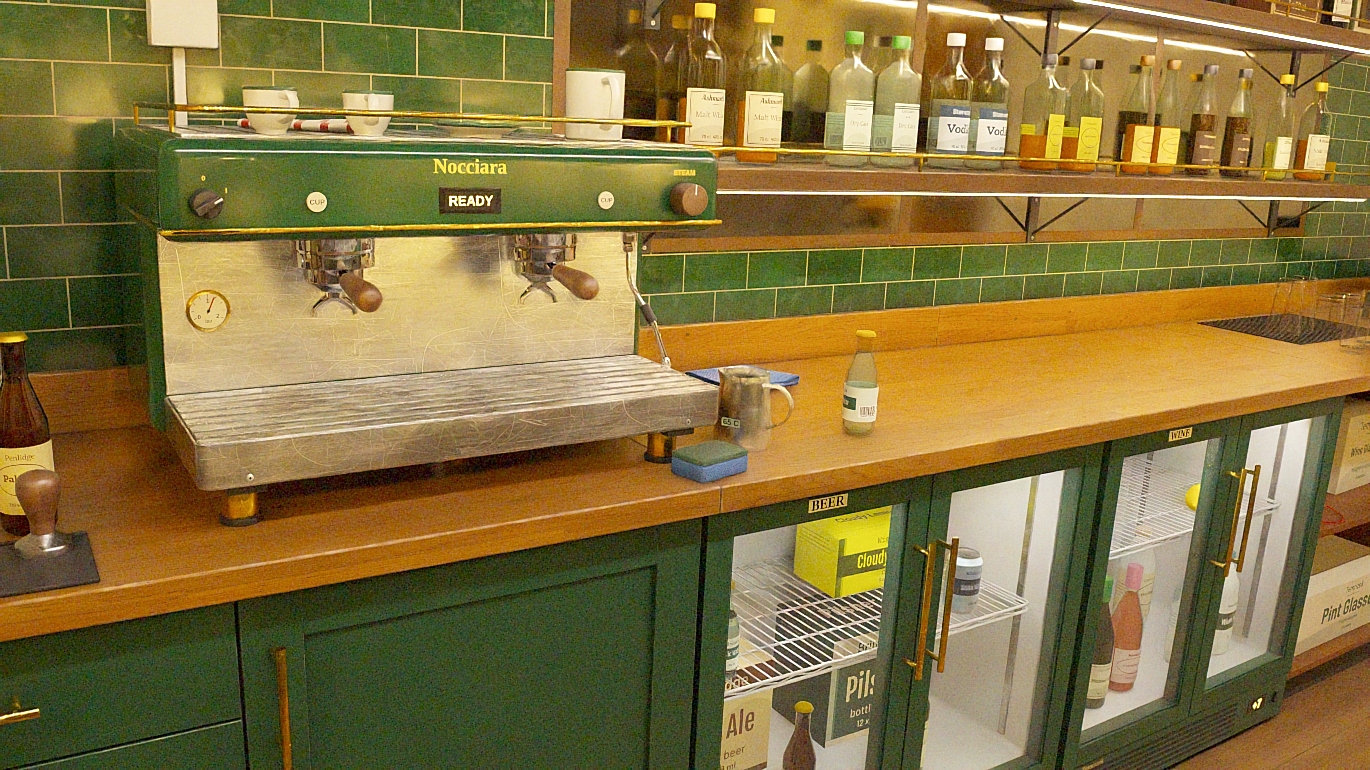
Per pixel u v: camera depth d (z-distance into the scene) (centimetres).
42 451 120.1
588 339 169.9
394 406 138.6
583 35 190.6
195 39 154.1
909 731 191.3
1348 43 281.5
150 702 118.8
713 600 160.0
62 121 151.0
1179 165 253.2
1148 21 264.8
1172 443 215.6
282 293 143.4
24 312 153.8
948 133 223.1
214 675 122.1
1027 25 248.0
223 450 120.6
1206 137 271.6
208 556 119.0
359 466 129.6
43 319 155.4
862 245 235.8
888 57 228.2
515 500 141.1
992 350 251.2
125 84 154.3
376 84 173.6
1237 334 289.0
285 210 122.8
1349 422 287.8
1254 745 260.0
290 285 143.7
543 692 147.9
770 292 225.6
